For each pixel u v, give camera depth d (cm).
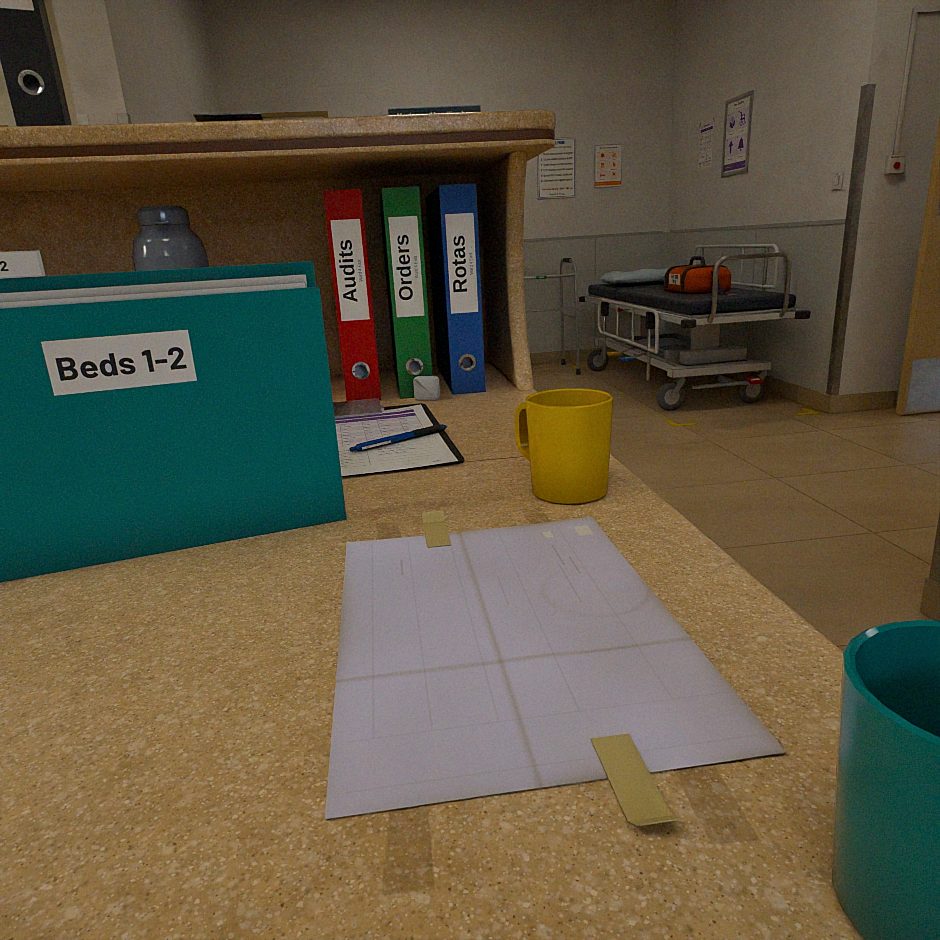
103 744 36.0
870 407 391.0
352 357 110.1
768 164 426.3
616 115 544.3
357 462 79.4
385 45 509.9
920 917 21.8
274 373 58.0
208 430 57.5
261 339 57.0
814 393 399.8
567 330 589.6
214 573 54.5
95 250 127.1
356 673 40.4
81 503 55.6
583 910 25.7
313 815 30.7
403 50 512.3
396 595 49.2
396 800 31.0
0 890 28.1
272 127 93.4
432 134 96.2
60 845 30.0
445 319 113.7
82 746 36.0
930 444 327.4
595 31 525.0
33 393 52.4
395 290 107.9
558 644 42.1
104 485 55.9
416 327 110.0
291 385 58.8
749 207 451.2
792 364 419.7
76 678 41.9
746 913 25.3
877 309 375.0
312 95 513.3
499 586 49.6
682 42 522.8
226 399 57.3
